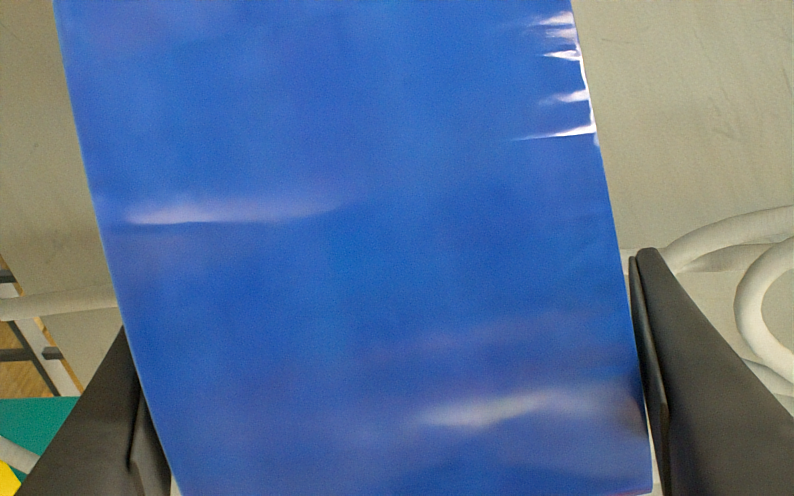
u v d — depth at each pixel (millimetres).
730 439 274
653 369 293
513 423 302
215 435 298
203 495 306
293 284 287
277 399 295
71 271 639
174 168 283
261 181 283
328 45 281
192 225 284
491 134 281
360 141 282
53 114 595
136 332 289
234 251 285
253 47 282
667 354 295
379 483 309
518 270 287
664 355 296
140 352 290
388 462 306
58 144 603
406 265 286
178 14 283
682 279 565
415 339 291
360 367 293
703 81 518
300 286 287
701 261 501
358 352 292
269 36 282
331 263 286
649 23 511
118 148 283
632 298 317
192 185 283
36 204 623
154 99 282
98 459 288
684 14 506
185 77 282
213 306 287
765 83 513
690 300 306
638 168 544
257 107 282
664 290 308
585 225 285
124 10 283
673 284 309
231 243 285
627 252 510
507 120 281
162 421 295
